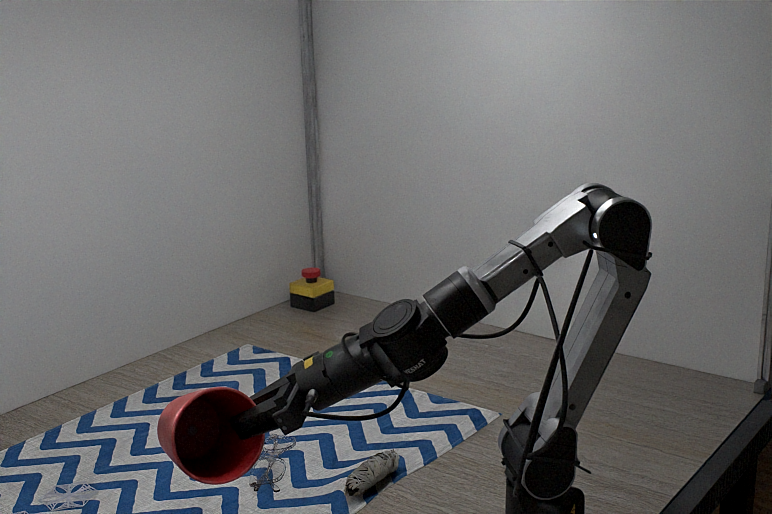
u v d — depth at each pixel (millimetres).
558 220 1035
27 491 1355
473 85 1833
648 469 1368
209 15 1831
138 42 1711
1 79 1515
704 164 1603
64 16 1587
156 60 1748
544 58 1731
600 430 1487
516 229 1851
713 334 1663
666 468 1369
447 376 1701
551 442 966
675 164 1632
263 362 1783
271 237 2055
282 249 2087
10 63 1523
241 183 1961
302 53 2041
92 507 1309
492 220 1878
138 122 1736
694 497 1299
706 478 1346
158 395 1655
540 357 1773
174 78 1786
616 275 1057
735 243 1603
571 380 1079
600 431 1484
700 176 1612
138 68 1719
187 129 1828
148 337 1826
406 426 1516
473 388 1649
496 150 1836
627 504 1281
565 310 1828
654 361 1740
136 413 1589
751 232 1583
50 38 1572
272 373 1733
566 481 1089
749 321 1620
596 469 1372
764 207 1561
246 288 2017
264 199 2021
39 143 1584
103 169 1691
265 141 1999
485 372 1713
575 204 1042
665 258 1683
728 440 1451
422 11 1862
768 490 2962
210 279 1932
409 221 2001
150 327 1827
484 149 1851
